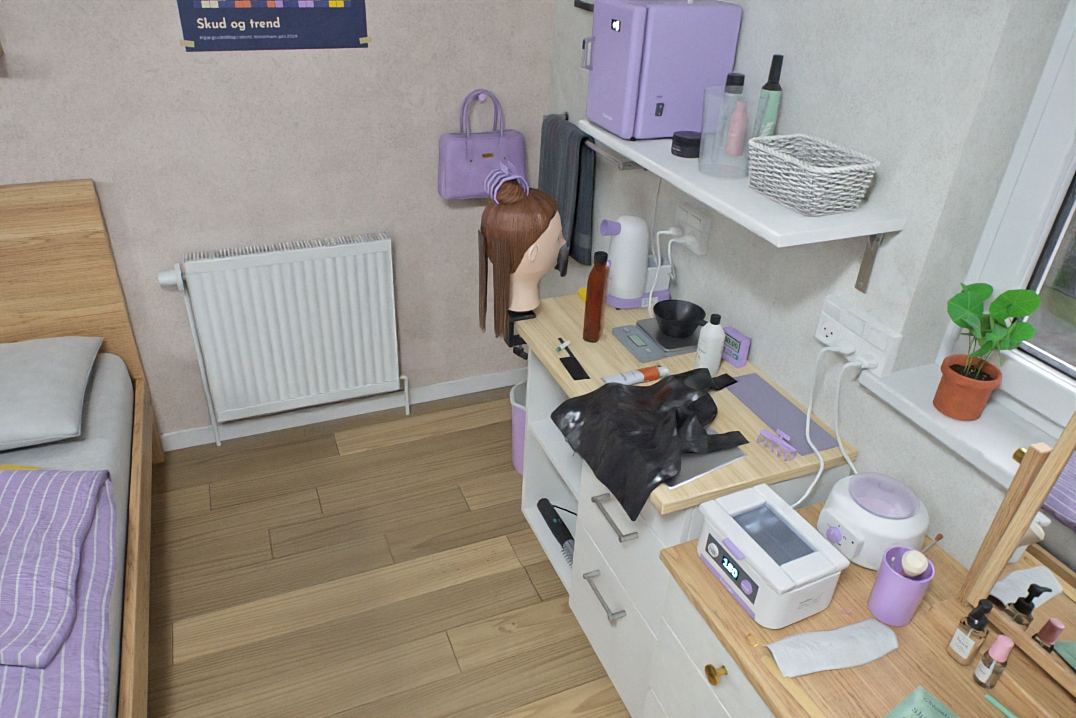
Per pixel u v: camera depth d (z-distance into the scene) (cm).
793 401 162.3
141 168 216.9
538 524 227.7
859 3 131.1
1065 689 107.7
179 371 251.5
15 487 167.4
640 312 194.7
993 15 109.7
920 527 124.8
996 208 126.3
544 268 179.7
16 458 187.3
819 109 143.7
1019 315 115.2
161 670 190.1
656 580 152.8
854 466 150.7
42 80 197.6
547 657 198.1
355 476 256.0
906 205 129.0
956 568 129.4
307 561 222.8
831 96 140.4
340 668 192.7
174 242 230.5
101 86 203.3
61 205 209.2
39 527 159.9
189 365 251.8
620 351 177.3
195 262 226.3
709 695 127.2
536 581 220.0
